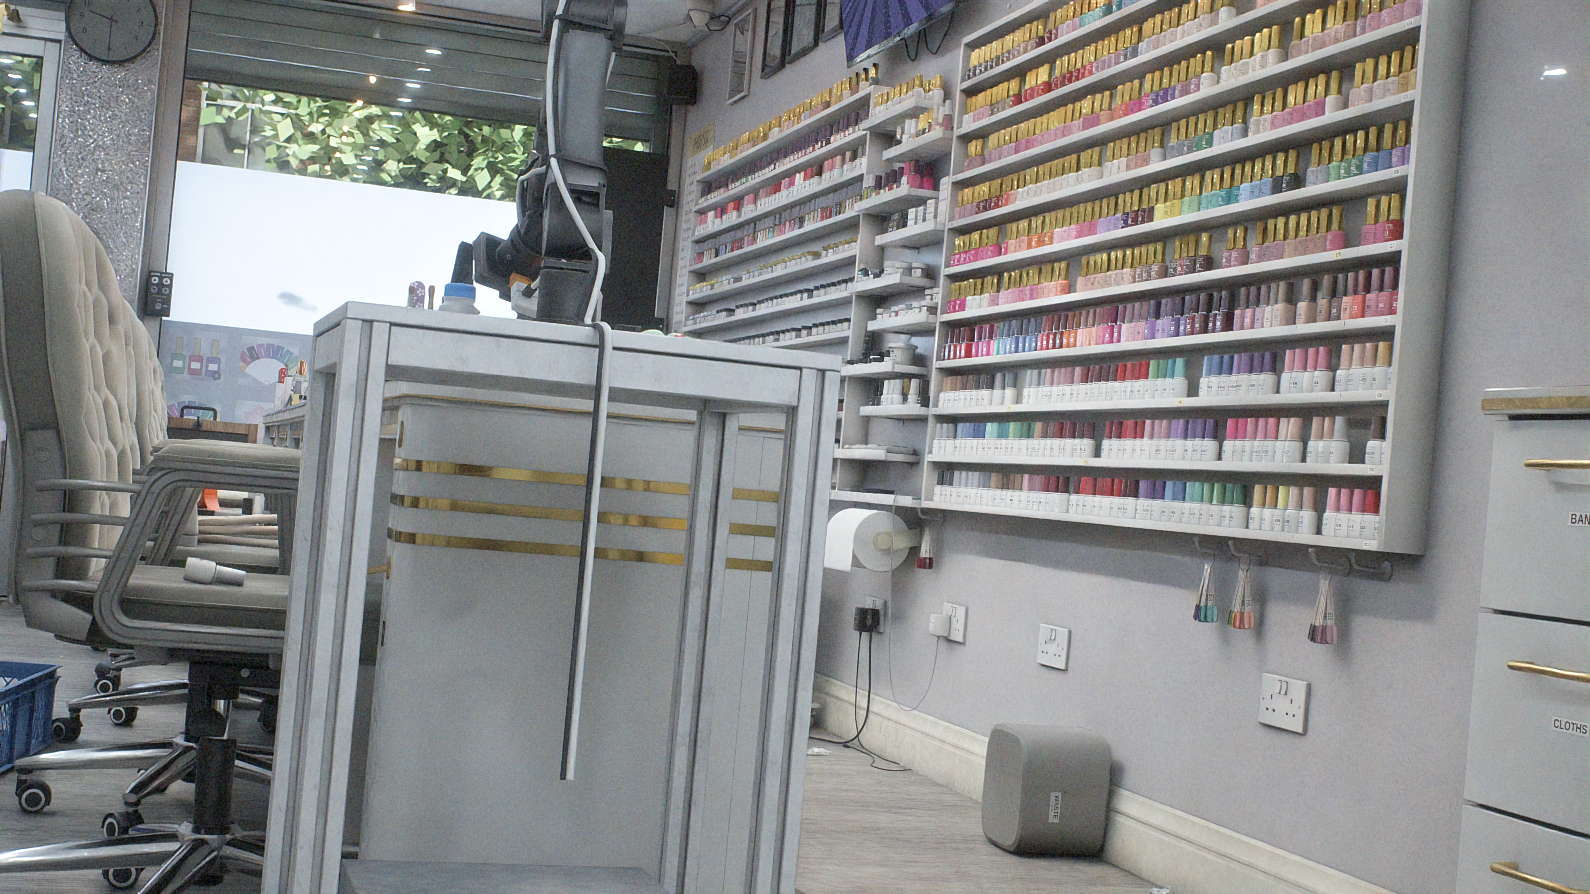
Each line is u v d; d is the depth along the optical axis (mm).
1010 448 4581
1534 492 2196
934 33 5518
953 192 5071
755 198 7026
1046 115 4574
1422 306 3112
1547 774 2133
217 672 2761
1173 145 3937
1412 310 3107
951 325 5074
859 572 5719
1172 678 3870
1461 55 3127
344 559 1832
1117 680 4094
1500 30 3053
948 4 5152
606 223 2080
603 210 2077
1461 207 3108
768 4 7200
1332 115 3351
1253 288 3580
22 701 4015
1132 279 4058
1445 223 3122
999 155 4807
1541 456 2190
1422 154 3110
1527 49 2985
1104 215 4220
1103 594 4192
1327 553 3384
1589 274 2805
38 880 3021
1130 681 4038
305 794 1817
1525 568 2199
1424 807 3061
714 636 2286
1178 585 3880
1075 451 4241
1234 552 3568
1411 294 3107
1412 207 3106
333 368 2029
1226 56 3761
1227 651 3677
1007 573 4691
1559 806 2110
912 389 5235
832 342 6086
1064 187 4419
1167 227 3907
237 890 3073
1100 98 4304
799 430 1955
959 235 5077
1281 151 3644
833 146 6076
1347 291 3283
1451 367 3095
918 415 5155
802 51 6709
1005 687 4642
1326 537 3252
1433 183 3116
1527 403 2204
